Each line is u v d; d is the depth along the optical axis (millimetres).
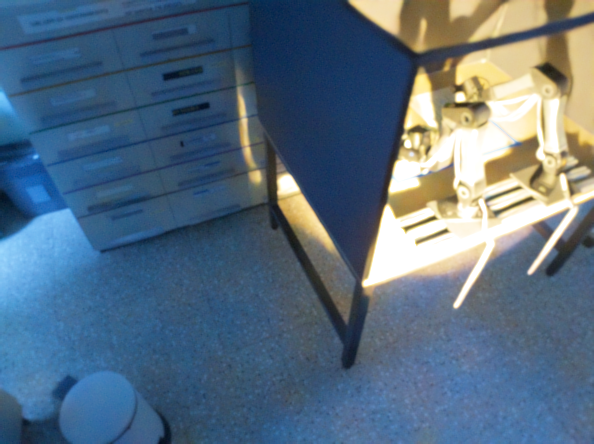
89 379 1515
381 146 990
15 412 1711
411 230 1476
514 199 1570
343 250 1440
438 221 1503
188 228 2546
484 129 1306
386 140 961
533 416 1812
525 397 1866
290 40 1314
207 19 1663
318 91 1232
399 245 1471
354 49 972
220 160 2181
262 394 1897
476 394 1881
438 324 2113
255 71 1774
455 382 1920
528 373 1938
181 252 2427
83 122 1764
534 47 2006
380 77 907
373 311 2164
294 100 1442
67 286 2283
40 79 1546
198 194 2289
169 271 2341
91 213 2072
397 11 1872
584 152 1791
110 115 1789
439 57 821
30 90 1595
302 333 2088
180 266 2363
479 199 1456
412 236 1459
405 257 1437
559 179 1616
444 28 2044
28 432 1793
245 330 2102
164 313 2170
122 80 1704
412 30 1978
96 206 2074
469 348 2027
